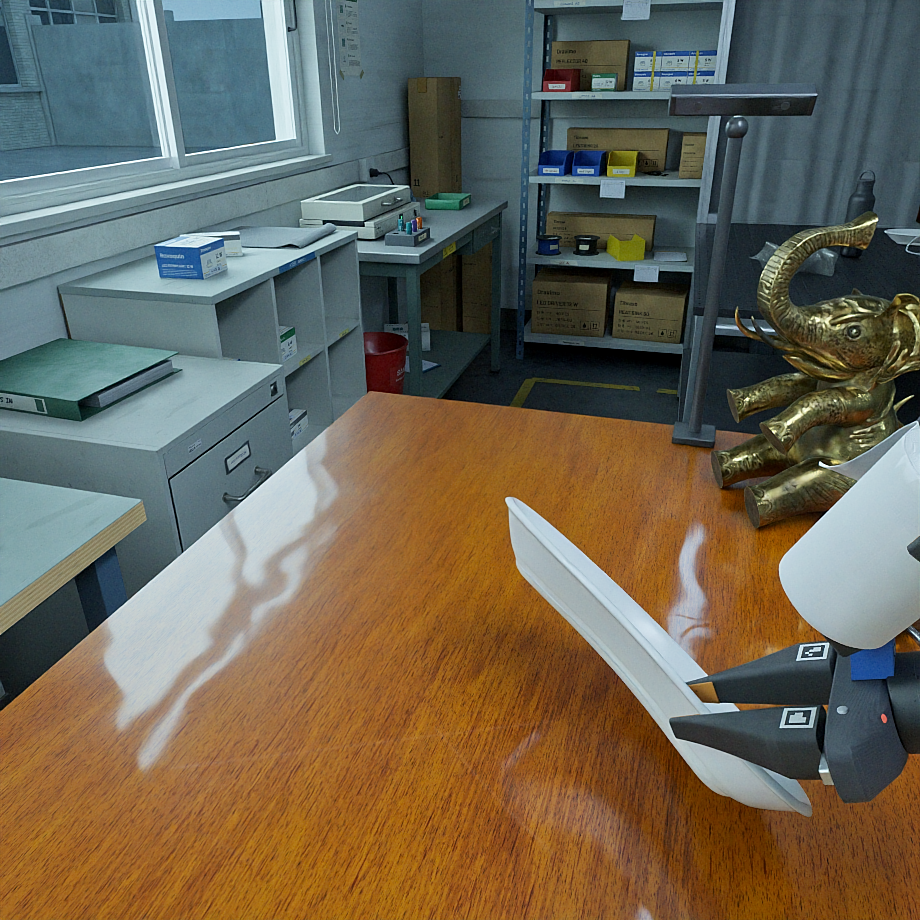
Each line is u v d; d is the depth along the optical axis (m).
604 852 0.544
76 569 0.869
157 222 2.050
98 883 0.527
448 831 0.560
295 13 2.713
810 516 0.952
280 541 0.913
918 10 2.607
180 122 2.243
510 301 4.243
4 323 1.656
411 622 0.775
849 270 2.296
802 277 2.223
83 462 1.337
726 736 0.472
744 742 0.461
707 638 0.749
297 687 0.694
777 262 0.847
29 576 0.818
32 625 1.577
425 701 0.677
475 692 0.686
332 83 2.952
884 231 2.636
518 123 3.840
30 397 1.406
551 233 3.840
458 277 4.114
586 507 0.977
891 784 0.593
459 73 3.818
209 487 1.437
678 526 0.934
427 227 2.596
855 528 0.322
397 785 0.597
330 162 3.014
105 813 0.577
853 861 0.536
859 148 2.823
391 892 0.519
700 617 0.778
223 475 1.477
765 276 0.862
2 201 1.691
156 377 1.571
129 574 1.427
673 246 3.879
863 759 0.406
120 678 0.707
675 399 3.368
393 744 0.634
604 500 0.993
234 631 0.765
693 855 0.541
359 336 2.483
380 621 0.777
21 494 0.980
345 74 3.045
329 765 0.615
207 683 0.700
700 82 3.205
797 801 0.479
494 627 0.767
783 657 0.506
